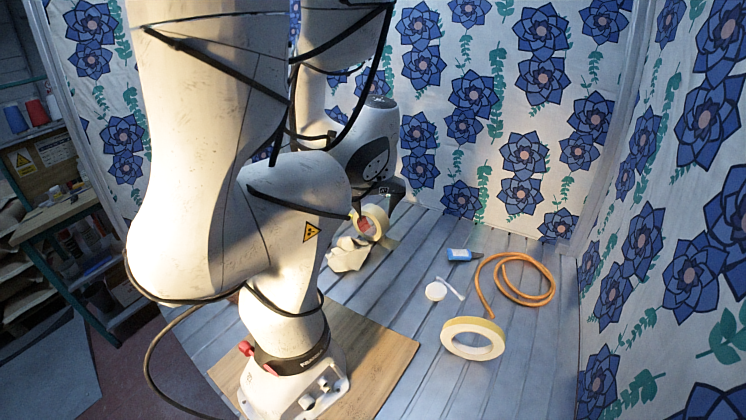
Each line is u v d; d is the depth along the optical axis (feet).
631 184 1.284
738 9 0.366
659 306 0.721
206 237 0.543
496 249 2.365
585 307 1.553
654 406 0.516
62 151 2.663
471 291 1.946
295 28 2.750
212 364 1.362
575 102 1.678
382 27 0.758
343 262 2.139
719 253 0.468
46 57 0.952
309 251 0.855
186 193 0.479
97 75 1.396
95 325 2.789
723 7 0.427
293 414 1.059
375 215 2.367
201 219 0.517
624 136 1.462
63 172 2.755
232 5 0.312
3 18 5.380
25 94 7.675
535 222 2.379
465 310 1.792
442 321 1.724
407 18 2.076
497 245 2.415
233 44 0.357
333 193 0.862
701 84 0.608
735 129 0.442
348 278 2.120
